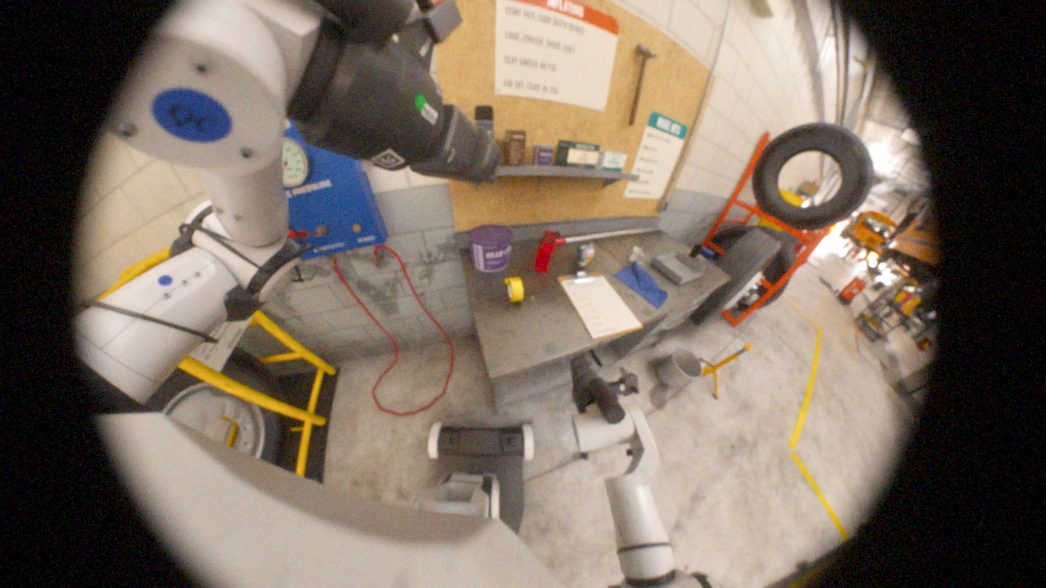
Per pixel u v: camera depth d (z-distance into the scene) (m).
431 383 1.234
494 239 0.735
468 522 0.063
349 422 0.959
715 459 0.744
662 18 0.386
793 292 2.076
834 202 0.570
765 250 0.812
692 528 0.496
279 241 0.158
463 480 0.416
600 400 0.269
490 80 0.495
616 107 0.646
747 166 1.176
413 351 1.413
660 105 0.663
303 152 0.390
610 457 0.884
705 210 1.432
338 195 0.536
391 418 1.026
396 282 0.972
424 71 0.090
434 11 0.075
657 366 1.323
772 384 1.017
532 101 0.575
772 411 0.850
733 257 0.956
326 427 0.898
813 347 1.187
